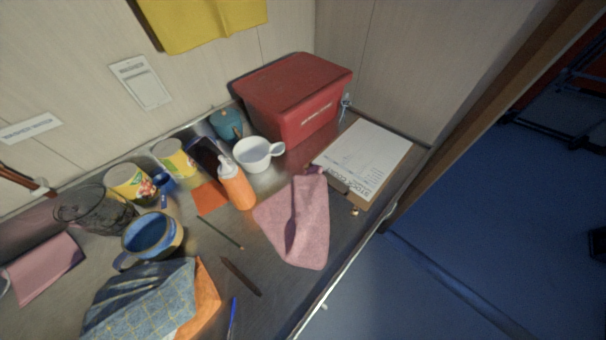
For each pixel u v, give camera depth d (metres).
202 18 0.430
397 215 1.116
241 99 0.686
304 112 0.581
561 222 1.411
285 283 0.424
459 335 1.054
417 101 0.671
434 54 0.561
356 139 0.678
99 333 0.303
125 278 0.371
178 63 0.512
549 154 1.789
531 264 1.252
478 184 1.616
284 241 0.476
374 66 0.703
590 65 1.492
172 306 0.336
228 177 0.411
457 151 0.669
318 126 0.700
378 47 0.656
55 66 0.372
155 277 0.371
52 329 0.387
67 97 0.404
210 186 0.579
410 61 0.614
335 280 0.415
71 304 0.411
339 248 0.465
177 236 0.452
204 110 0.635
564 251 1.294
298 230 0.473
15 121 0.374
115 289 0.351
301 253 0.458
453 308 1.125
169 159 0.528
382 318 1.104
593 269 1.229
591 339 1.035
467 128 0.601
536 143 1.874
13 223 0.434
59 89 0.391
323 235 0.482
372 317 1.108
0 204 0.420
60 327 0.388
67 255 0.465
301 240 0.468
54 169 0.451
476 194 1.561
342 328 1.082
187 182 0.590
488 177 1.655
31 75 0.358
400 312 1.119
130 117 0.501
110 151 0.510
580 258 1.267
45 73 0.368
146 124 0.536
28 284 0.430
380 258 1.292
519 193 1.558
